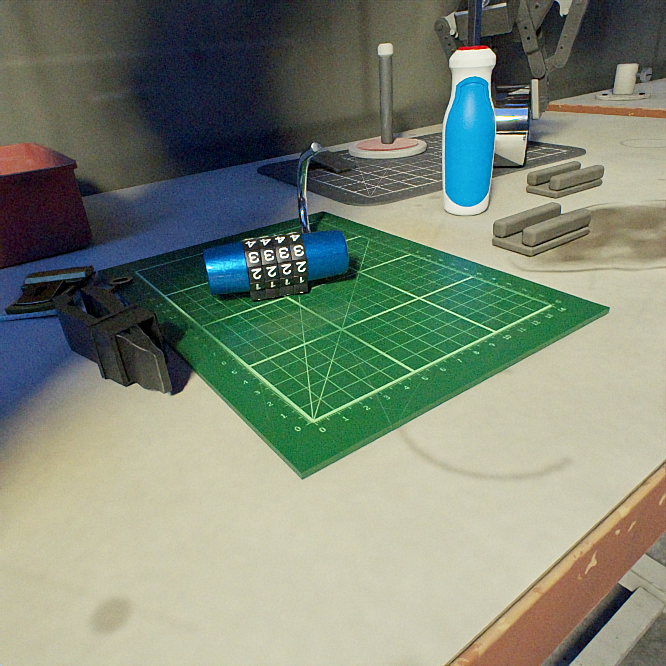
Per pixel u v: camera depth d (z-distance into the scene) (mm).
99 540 163
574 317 258
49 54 521
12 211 366
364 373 227
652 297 278
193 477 184
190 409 219
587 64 1036
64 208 385
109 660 131
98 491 181
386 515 165
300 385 222
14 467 195
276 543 158
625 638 803
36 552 161
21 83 515
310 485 178
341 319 271
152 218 465
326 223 410
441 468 180
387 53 588
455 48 527
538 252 334
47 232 383
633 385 214
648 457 179
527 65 935
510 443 189
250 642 133
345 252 290
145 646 133
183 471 187
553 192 438
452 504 167
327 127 735
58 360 260
